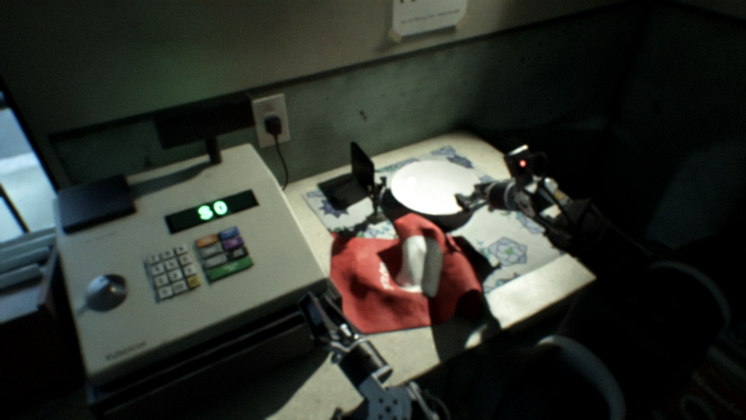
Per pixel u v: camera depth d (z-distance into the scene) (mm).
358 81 1128
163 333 681
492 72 1332
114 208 779
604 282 509
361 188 1173
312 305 691
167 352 682
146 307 699
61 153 889
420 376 786
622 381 453
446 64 1233
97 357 650
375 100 1183
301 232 809
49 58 798
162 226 779
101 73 849
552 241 853
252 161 908
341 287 925
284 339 742
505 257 986
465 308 867
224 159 914
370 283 899
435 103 1289
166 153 990
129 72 871
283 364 798
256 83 1004
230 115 851
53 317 672
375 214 1072
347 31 1043
